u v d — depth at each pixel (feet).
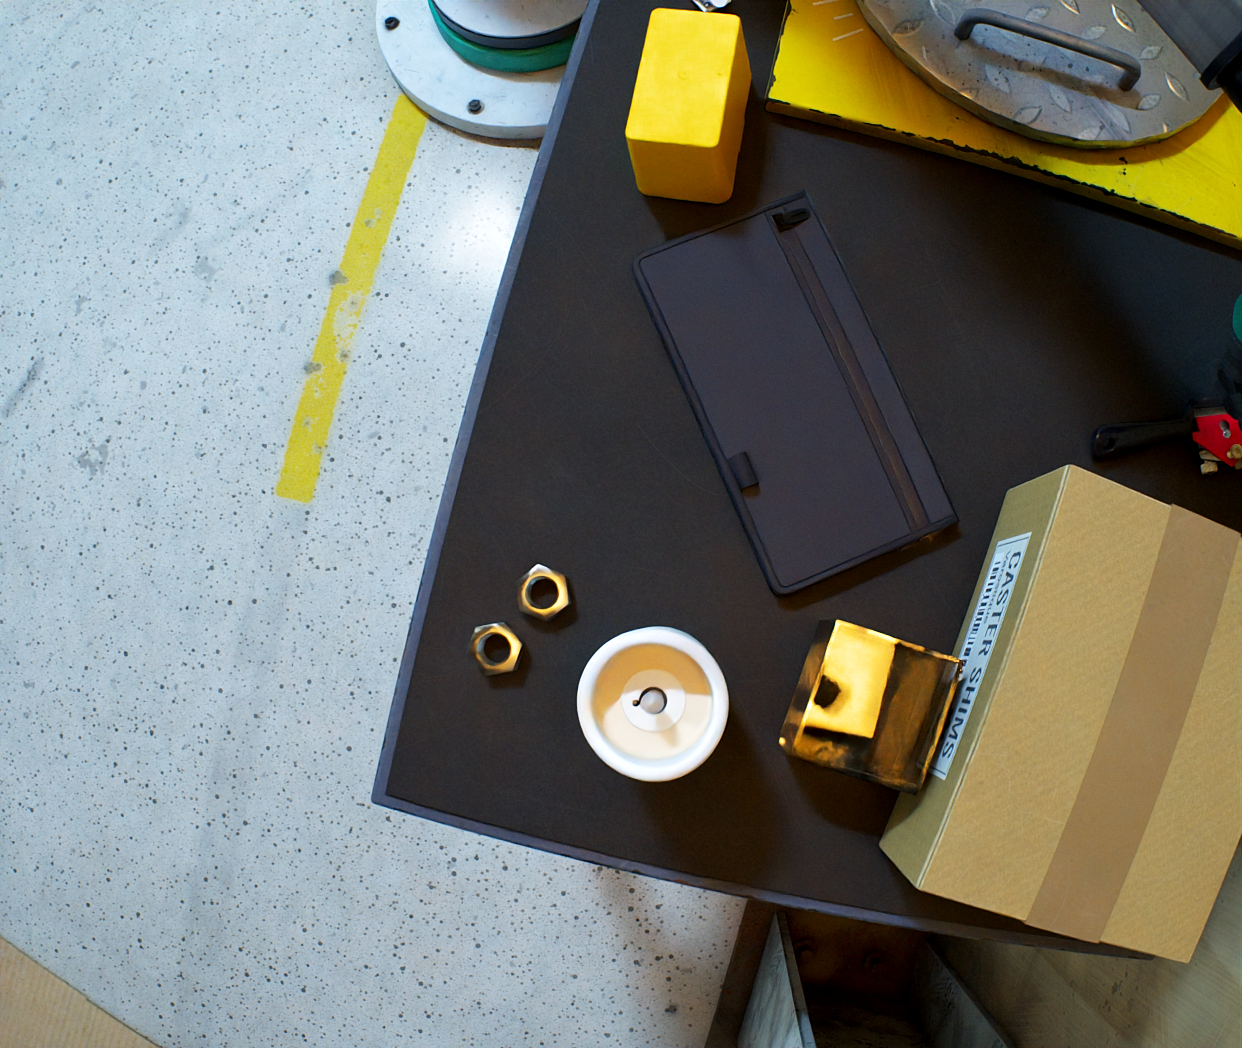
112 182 5.026
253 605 4.771
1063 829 1.721
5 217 5.041
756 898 2.125
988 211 2.239
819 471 2.134
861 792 2.126
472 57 4.779
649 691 1.886
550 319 2.245
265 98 5.035
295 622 4.756
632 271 2.198
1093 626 1.755
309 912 4.618
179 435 4.866
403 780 2.160
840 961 4.473
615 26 2.313
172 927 4.627
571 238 2.262
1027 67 2.136
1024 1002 3.177
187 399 4.883
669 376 2.224
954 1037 3.595
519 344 2.242
